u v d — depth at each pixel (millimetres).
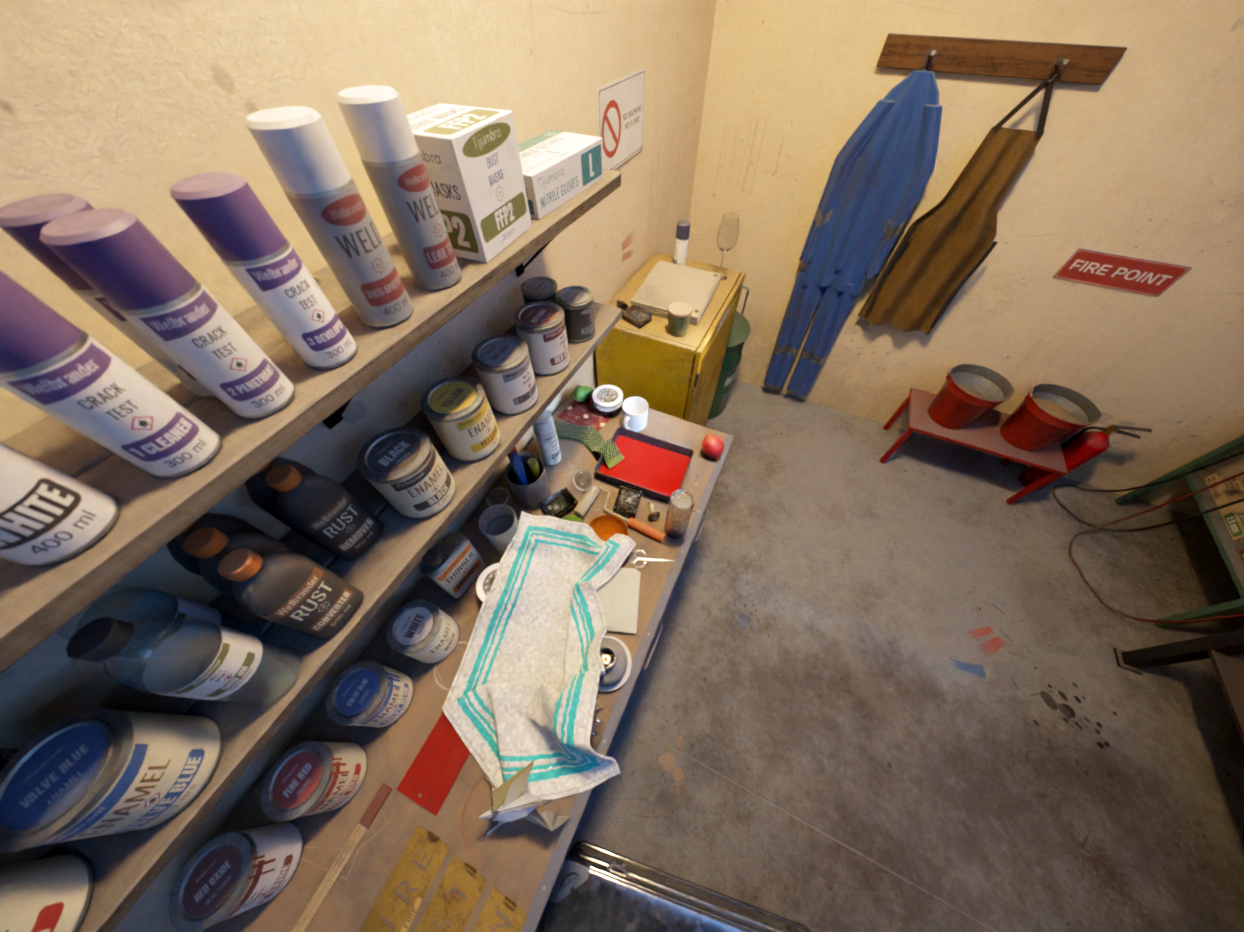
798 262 2010
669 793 1403
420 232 486
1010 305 1764
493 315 969
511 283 988
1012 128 1394
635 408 1366
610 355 1513
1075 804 1386
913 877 1278
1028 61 1265
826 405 2559
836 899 1249
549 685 853
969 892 1258
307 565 499
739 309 2334
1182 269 1461
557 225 694
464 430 696
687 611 1783
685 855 1308
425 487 639
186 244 455
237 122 458
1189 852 1314
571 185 725
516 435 814
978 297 1793
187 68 411
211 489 361
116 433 309
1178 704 1568
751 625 1747
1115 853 1312
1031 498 2145
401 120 416
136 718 424
